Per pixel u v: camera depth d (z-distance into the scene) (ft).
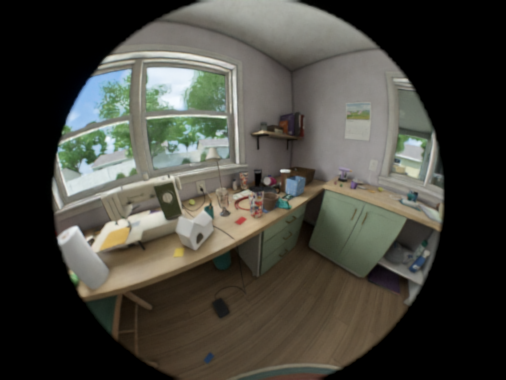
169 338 1.172
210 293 2.521
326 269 2.942
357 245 2.218
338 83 2.482
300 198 2.838
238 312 2.069
